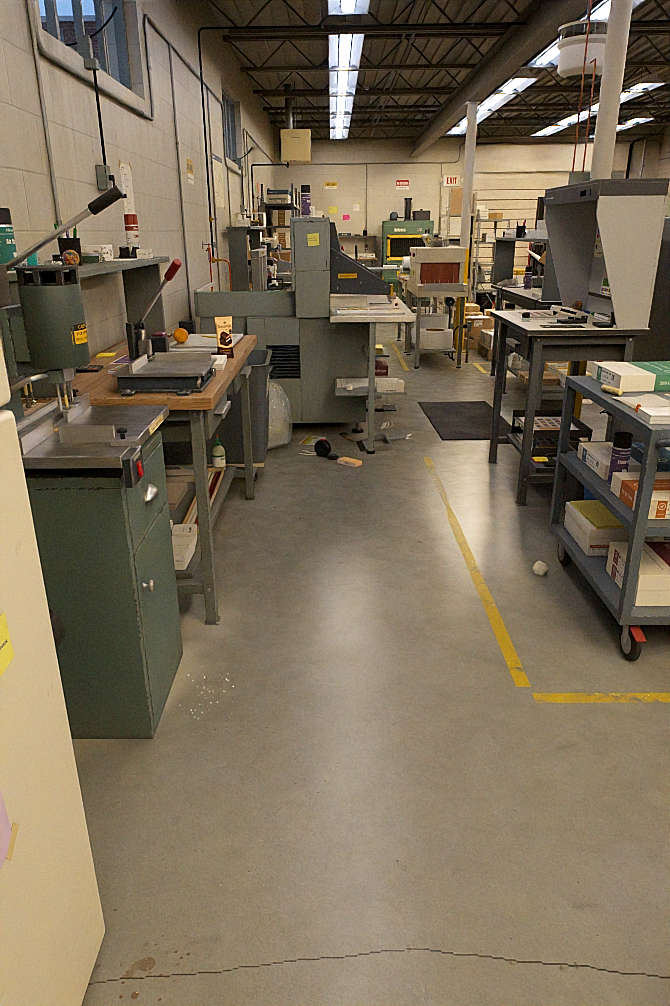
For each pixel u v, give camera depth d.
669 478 2.488
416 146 12.848
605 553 2.820
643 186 3.222
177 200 5.064
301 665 2.450
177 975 1.432
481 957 1.461
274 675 2.397
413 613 2.775
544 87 9.962
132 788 1.916
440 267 7.463
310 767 1.984
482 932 1.513
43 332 1.813
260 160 10.999
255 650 2.541
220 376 2.676
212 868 1.672
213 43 6.659
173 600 2.367
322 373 5.061
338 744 2.072
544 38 5.180
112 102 3.572
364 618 2.743
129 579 1.903
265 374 3.971
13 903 1.053
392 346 9.159
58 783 1.227
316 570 3.135
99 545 1.867
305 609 2.813
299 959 1.461
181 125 5.214
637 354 4.225
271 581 3.041
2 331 1.835
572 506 3.015
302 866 1.675
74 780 1.303
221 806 1.853
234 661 2.478
